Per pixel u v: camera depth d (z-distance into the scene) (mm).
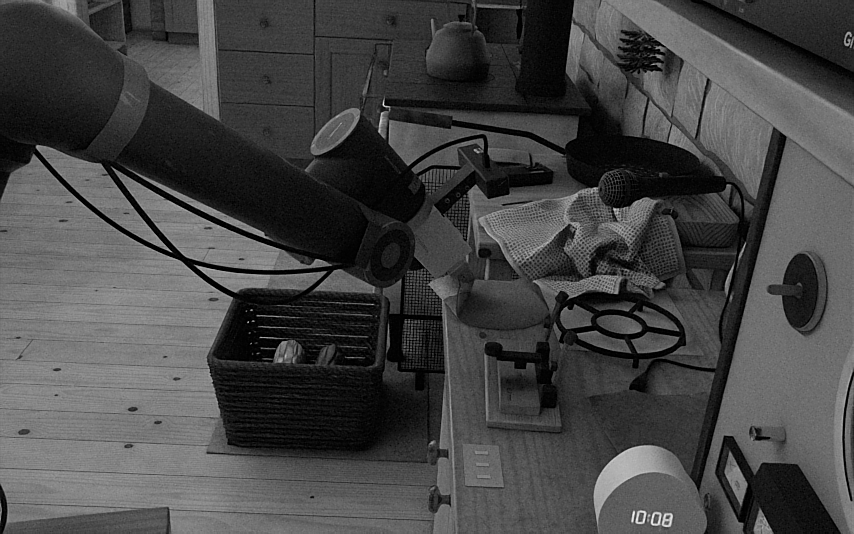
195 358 2484
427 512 1942
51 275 2917
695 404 1013
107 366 2422
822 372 607
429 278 2291
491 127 1630
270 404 2041
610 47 2527
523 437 953
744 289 743
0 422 2164
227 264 3064
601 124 2533
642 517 778
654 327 1158
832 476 587
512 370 1034
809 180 640
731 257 1354
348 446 2117
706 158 1688
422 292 2310
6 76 645
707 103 1644
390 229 940
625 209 1383
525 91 2243
